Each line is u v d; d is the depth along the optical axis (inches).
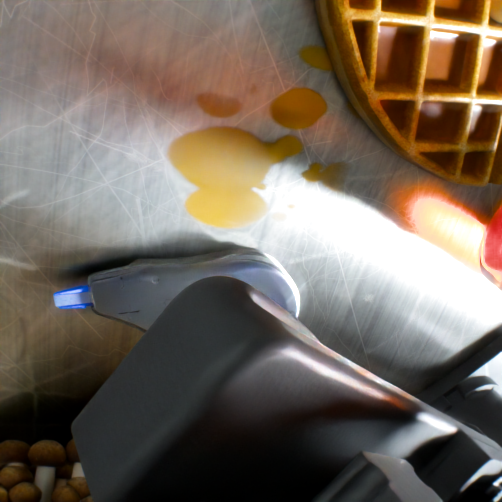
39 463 6.29
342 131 6.44
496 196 8.19
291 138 6.21
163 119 5.54
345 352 8.83
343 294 8.03
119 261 6.28
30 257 5.80
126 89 5.21
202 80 5.46
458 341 10.08
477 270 9.05
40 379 6.79
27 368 6.61
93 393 7.27
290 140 6.22
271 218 6.77
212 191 6.21
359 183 6.98
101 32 4.79
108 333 6.80
